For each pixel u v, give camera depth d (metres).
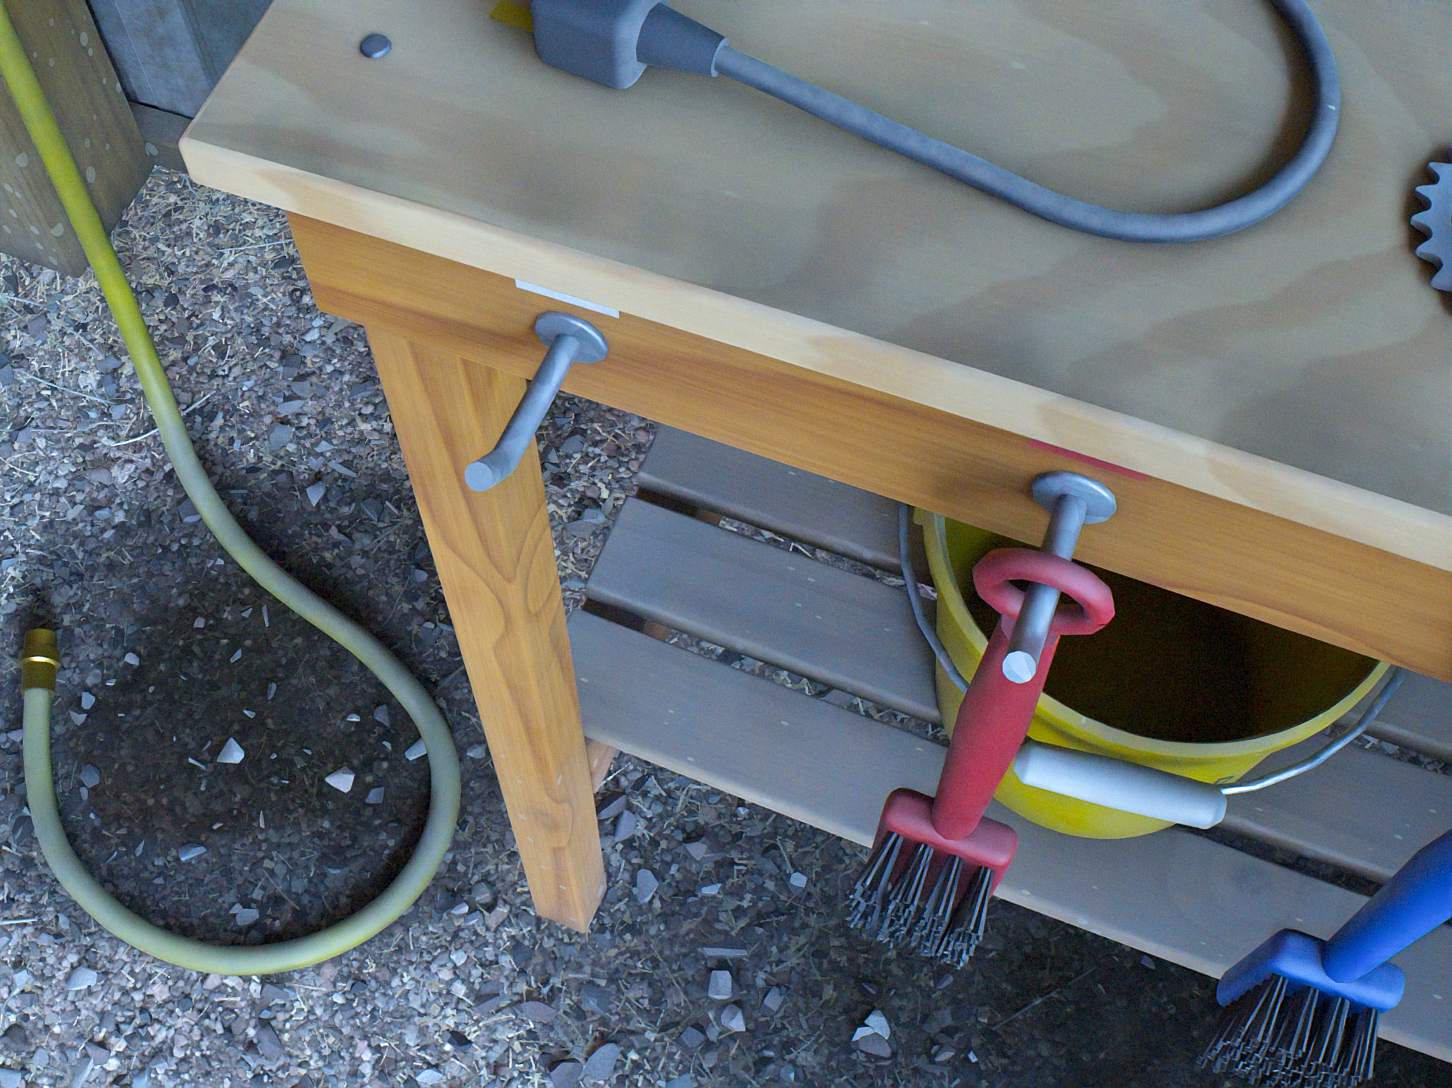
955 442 0.427
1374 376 0.356
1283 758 0.810
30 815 1.297
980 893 0.552
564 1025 1.113
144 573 1.396
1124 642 0.866
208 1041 1.168
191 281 1.559
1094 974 1.032
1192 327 0.376
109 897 1.228
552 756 0.870
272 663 1.322
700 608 0.949
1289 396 0.359
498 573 0.701
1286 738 0.639
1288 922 0.763
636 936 1.136
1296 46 0.411
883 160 0.425
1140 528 0.413
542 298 0.476
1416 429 0.346
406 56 0.485
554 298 0.472
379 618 1.325
